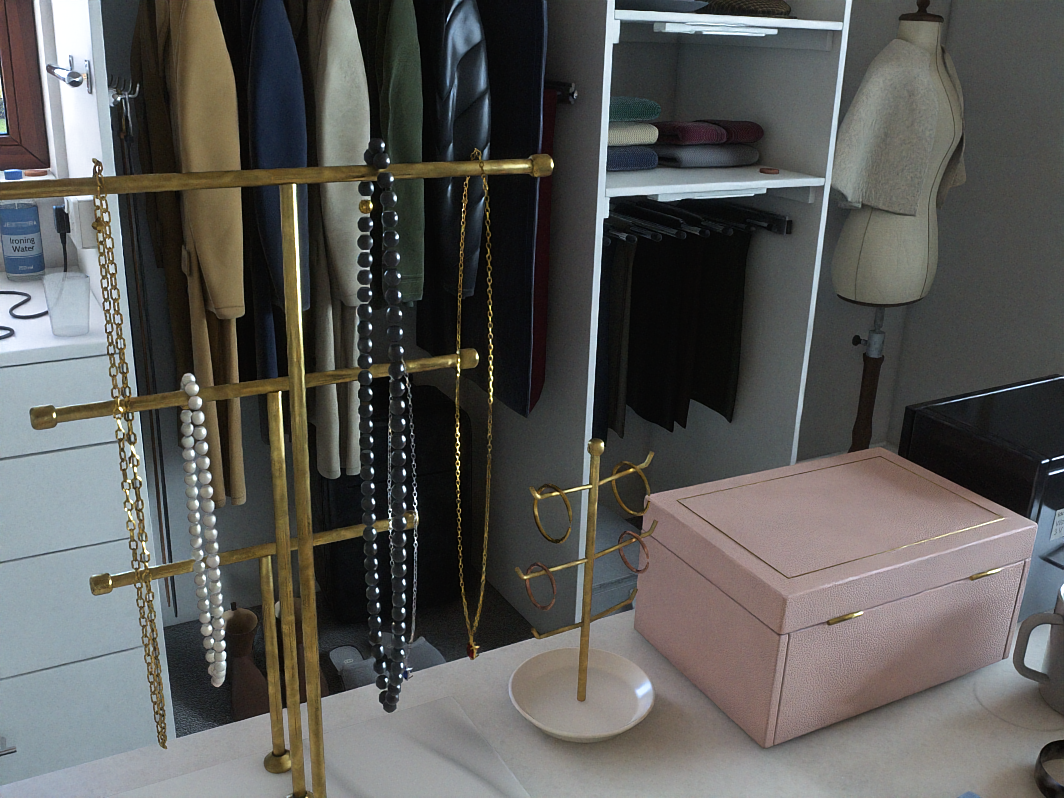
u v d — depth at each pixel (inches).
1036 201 118.10
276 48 66.04
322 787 23.65
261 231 70.21
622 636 35.14
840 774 28.75
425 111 76.82
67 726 72.01
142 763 28.23
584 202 81.88
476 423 105.91
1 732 69.72
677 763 29.05
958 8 123.40
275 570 102.65
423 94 76.39
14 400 63.54
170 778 26.69
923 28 100.60
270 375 75.09
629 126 89.32
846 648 29.58
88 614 70.26
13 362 62.68
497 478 103.32
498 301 82.92
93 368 65.36
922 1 101.18
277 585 103.29
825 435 137.13
